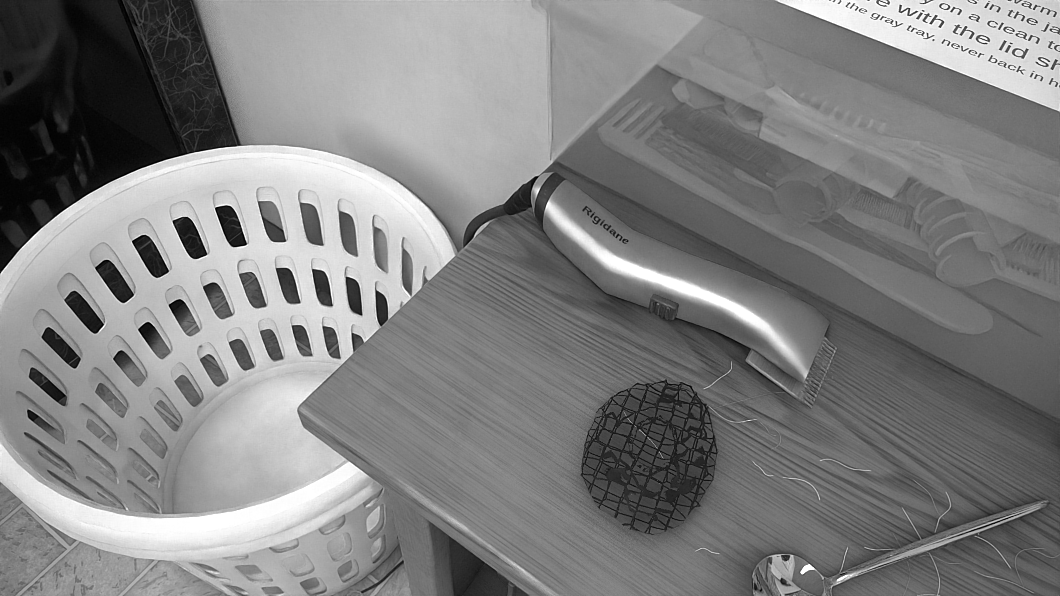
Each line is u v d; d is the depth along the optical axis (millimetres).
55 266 844
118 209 888
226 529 652
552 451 337
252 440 1114
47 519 679
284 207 975
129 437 982
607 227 374
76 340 886
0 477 673
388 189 898
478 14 705
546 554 310
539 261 402
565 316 381
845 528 322
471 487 326
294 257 1033
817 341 352
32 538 1047
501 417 346
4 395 744
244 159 924
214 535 651
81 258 873
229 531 653
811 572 306
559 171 443
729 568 310
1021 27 333
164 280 978
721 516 323
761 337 346
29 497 661
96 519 651
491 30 708
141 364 1000
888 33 326
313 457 1102
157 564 1033
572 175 441
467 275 394
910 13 336
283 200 967
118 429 959
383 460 331
